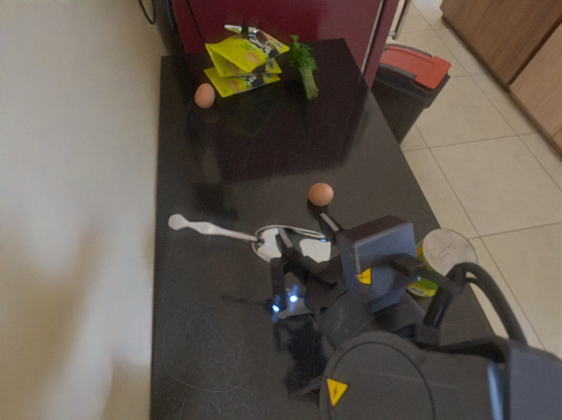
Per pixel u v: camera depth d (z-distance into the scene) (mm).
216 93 733
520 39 1826
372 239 172
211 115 694
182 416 402
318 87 748
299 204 573
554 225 1522
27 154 250
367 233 178
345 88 746
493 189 1632
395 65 1367
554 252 1447
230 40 643
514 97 1987
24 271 228
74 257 293
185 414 403
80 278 297
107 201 380
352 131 672
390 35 999
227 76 706
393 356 132
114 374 333
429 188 1632
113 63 471
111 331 340
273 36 892
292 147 646
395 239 177
